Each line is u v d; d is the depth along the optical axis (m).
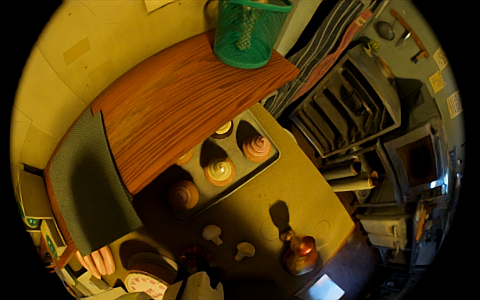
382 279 0.969
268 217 0.345
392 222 0.713
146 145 0.138
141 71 0.161
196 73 0.170
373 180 0.417
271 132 0.407
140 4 0.085
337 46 0.424
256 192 0.358
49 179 0.088
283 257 0.307
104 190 0.112
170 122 0.148
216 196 0.339
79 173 0.108
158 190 0.316
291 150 0.402
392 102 0.526
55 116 0.086
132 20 0.098
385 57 0.652
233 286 0.256
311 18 0.223
